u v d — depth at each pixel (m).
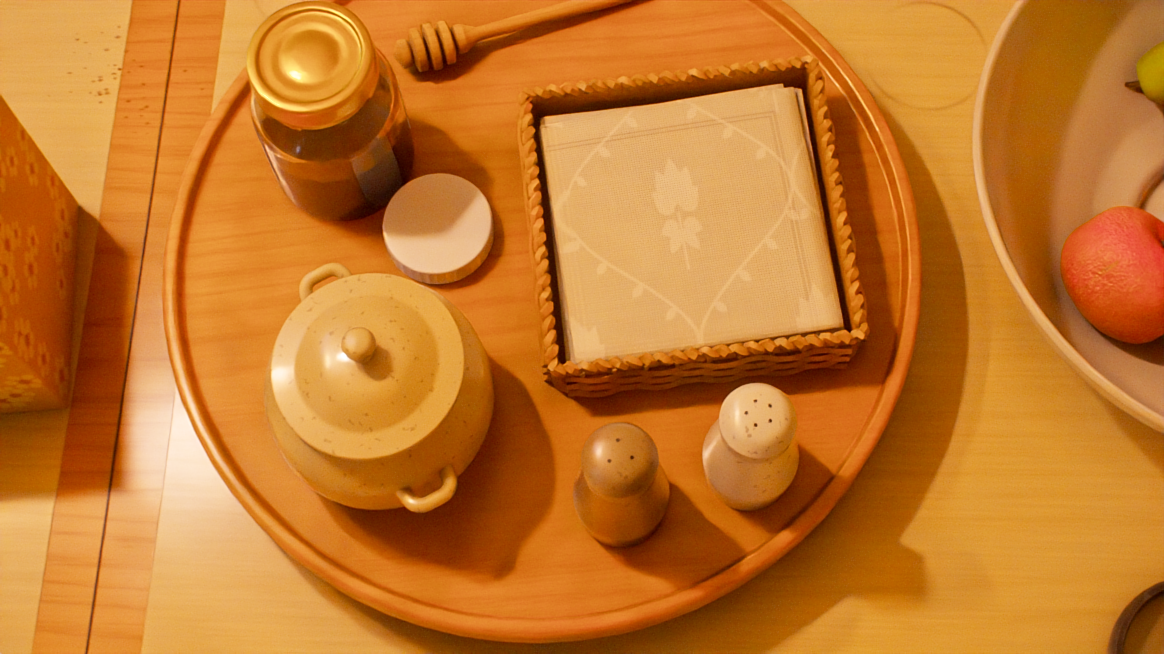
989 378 0.791
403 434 0.673
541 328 0.744
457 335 0.689
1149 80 0.791
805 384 0.754
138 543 0.776
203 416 0.752
